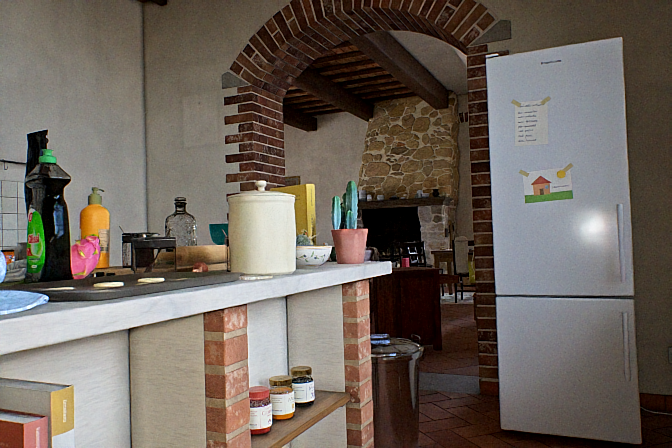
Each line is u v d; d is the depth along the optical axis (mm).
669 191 2967
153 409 1165
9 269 1411
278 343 1767
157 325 1163
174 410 1141
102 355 1136
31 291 835
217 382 1095
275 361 1746
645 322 3006
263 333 1689
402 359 2373
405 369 2403
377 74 9888
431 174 10869
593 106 2492
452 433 2724
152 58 4511
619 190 2444
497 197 2664
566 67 2542
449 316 6681
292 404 1484
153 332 1168
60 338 687
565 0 3199
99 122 4112
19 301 746
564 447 2505
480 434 2699
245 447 1135
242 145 4122
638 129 3033
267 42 4043
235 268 1284
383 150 11449
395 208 11167
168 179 4422
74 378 1073
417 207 11468
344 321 1725
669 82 2974
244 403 1139
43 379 1013
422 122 11214
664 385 2964
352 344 1712
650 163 3007
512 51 3319
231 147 4169
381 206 10901
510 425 2623
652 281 2995
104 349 1141
